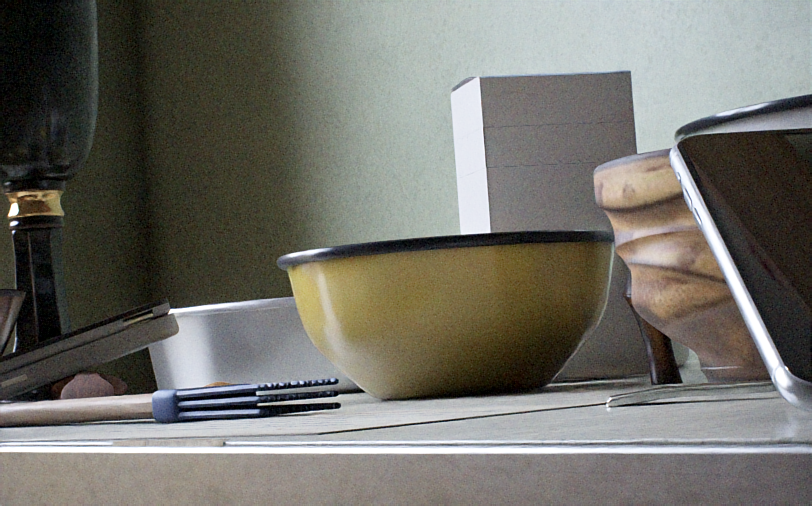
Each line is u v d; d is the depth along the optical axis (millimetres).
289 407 610
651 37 1287
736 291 389
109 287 1850
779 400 458
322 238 1624
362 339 714
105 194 1856
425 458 380
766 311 374
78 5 1077
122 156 1871
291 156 1661
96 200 1850
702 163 450
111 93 1869
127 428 590
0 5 1057
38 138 1062
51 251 1082
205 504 453
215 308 963
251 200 1718
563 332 720
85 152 1088
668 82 1275
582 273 718
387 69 1540
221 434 481
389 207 1543
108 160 1861
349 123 1586
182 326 989
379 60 1549
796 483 299
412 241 693
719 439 316
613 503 335
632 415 433
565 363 744
